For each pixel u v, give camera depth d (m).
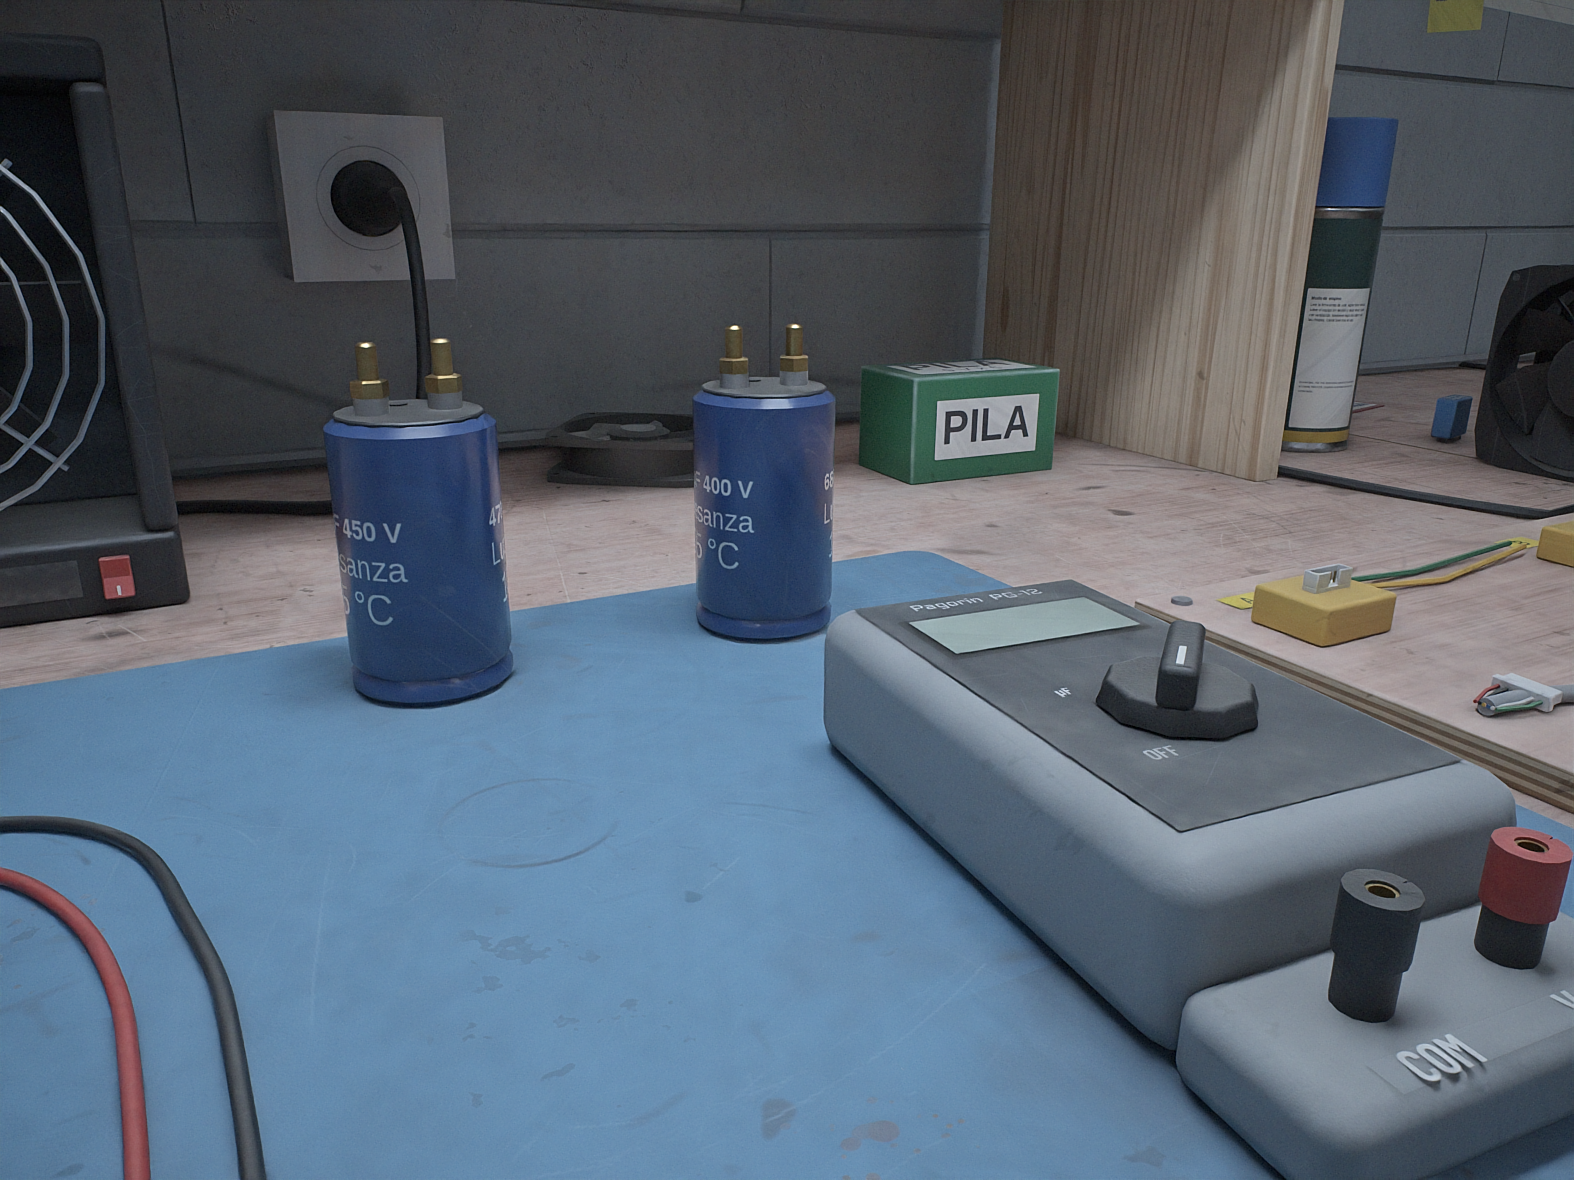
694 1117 0.198
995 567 0.508
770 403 0.386
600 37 0.699
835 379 0.843
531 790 0.307
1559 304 0.692
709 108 0.743
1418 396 0.988
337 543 0.351
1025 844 0.238
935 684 0.273
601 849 0.279
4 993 0.227
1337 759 0.234
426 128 0.626
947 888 0.265
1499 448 0.713
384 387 0.342
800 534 0.402
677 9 0.720
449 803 0.300
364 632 0.351
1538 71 1.122
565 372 0.746
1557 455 0.693
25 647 0.407
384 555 0.340
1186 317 0.698
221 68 0.612
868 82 0.790
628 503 0.610
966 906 0.258
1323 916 0.210
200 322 0.640
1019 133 0.803
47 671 0.386
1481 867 0.226
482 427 0.346
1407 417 0.887
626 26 0.704
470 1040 0.215
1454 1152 0.182
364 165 0.613
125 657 0.399
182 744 0.331
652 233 0.750
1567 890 0.266
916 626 0.304
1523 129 1.135
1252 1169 0.188
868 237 0.826
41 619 0.428
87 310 0.466
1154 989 0.207
